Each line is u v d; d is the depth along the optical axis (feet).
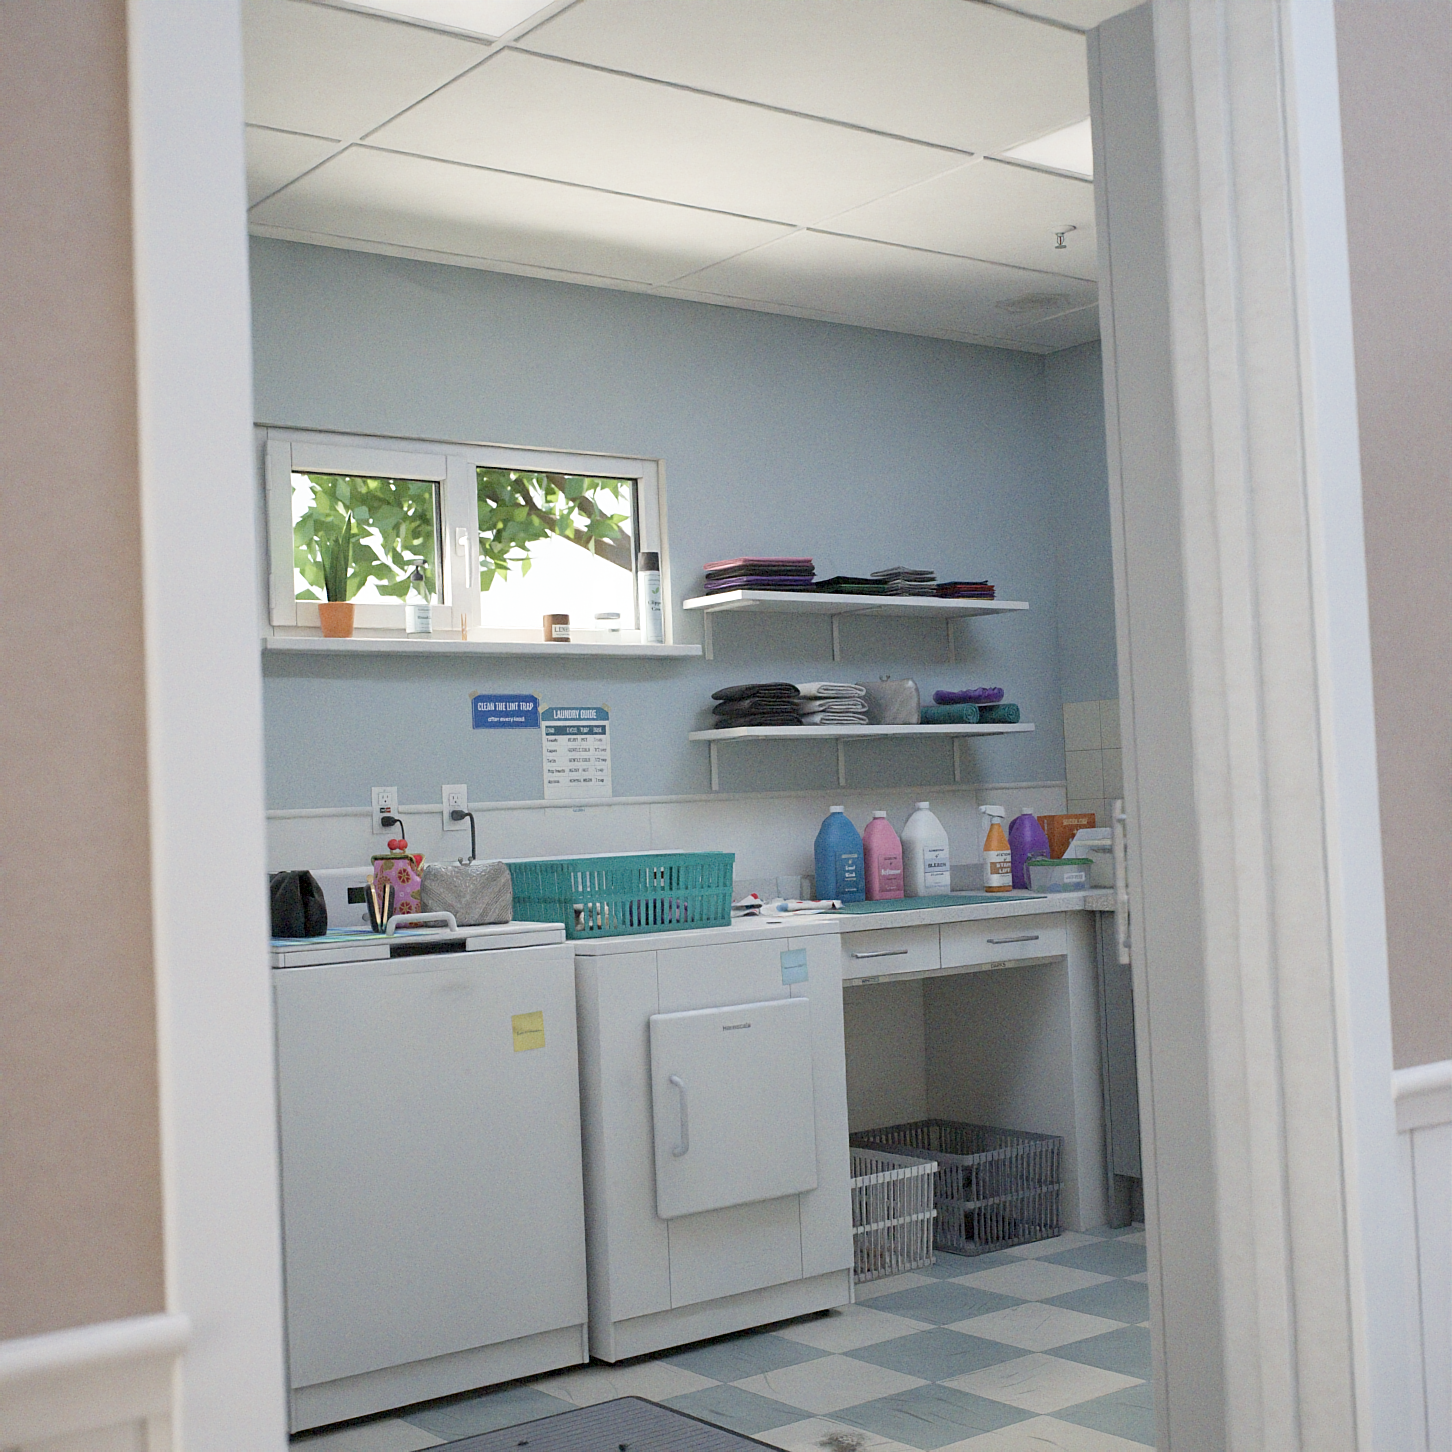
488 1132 13.439
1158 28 5.630
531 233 15.689
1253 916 5.325
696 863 14.980
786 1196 14.797
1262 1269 5.310
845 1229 15.125
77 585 3.235
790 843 18.398
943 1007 19.042
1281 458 5.288
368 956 13.016
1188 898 6.377
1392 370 5.526
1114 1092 17.684
